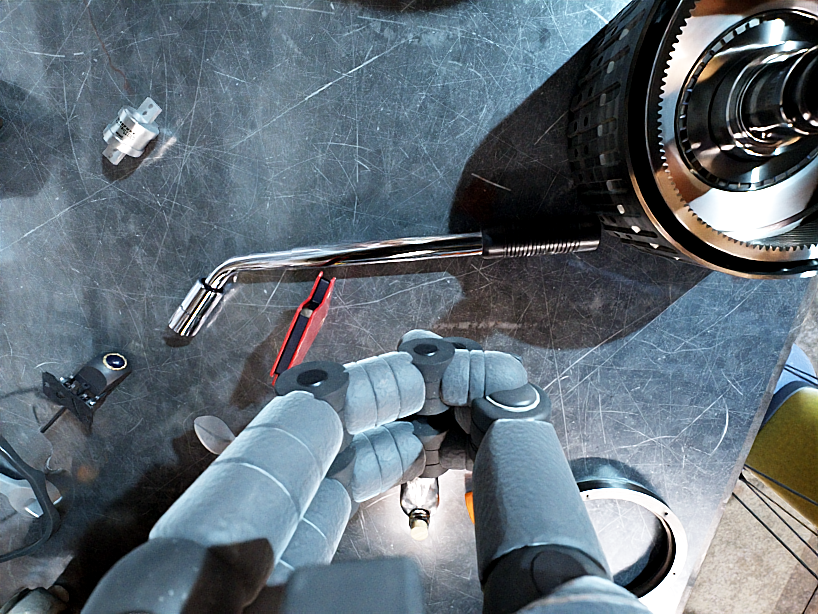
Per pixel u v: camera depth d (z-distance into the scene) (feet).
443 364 0.418
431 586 1.583
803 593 5.324
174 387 1.349
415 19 0.994
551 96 1.035
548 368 1.272
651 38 0.750
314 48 1.022
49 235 1.203
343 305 1.234
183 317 1.170
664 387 1.277
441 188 1.116
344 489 0.396
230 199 1.148
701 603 5.449
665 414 1.306
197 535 0.224
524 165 1.089
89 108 1.088
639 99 0.761
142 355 1.316
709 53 0.836
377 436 0.445
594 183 0.986
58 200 1.169
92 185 1.152
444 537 1.503
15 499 1.466
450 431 0.463
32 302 1.273
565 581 0.236
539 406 0.401
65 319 1.287
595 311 1.208
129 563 0.208
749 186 0.911
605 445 1.352
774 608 5.427
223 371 1.322
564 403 1.309
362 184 1.121
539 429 0.368
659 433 1.329
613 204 0.922
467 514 1.466
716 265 0.830
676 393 1.281
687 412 1.301
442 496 1.445
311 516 0.349
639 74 0.766
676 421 1.313
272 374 1.012
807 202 0.918
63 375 1.351
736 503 4.919
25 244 1.214
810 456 3.340
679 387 1.274
